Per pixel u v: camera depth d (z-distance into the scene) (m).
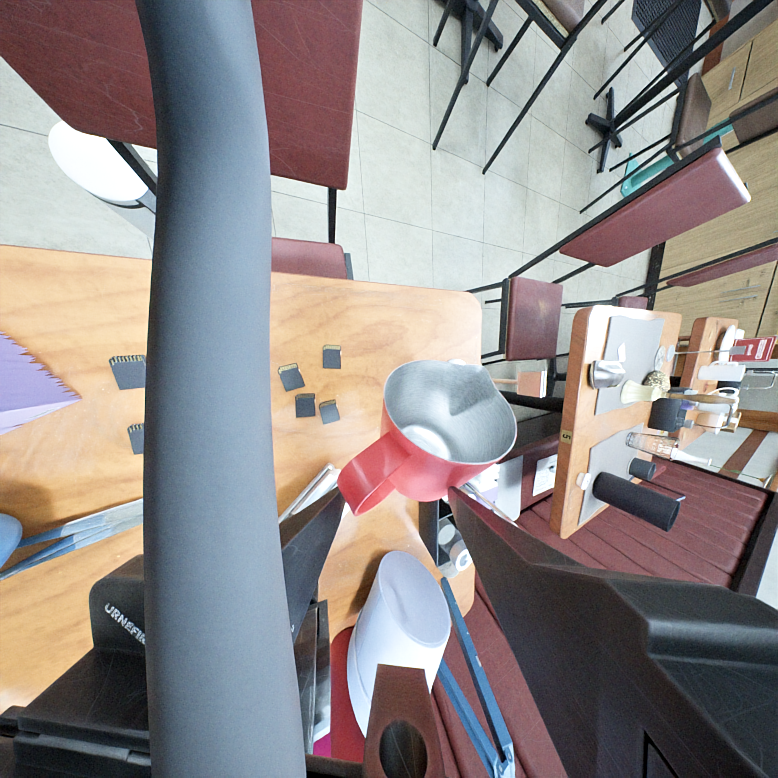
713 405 0.886
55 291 0.134
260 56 0.190
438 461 0.074
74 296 0.138
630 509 0.490
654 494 0.471
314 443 0.222
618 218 0.473
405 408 0.173
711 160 0.358
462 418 0.146
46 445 0.143
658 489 1.102
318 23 0.178
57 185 0.548
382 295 0.228
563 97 1.265
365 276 0.927
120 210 0.455
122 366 0.150
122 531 0.155
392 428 0.086
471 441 0.140
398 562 0.274
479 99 1.028
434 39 0.882
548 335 0.847
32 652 0.156
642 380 0.596
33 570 0.149
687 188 0.410
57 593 0.156
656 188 0.414
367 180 0.868
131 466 0.163
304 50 0.191
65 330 0.138
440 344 0.272
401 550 0.301
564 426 0.492
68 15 0.156
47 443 0.143
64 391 0.142
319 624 0.123
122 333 0.150
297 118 0.236
